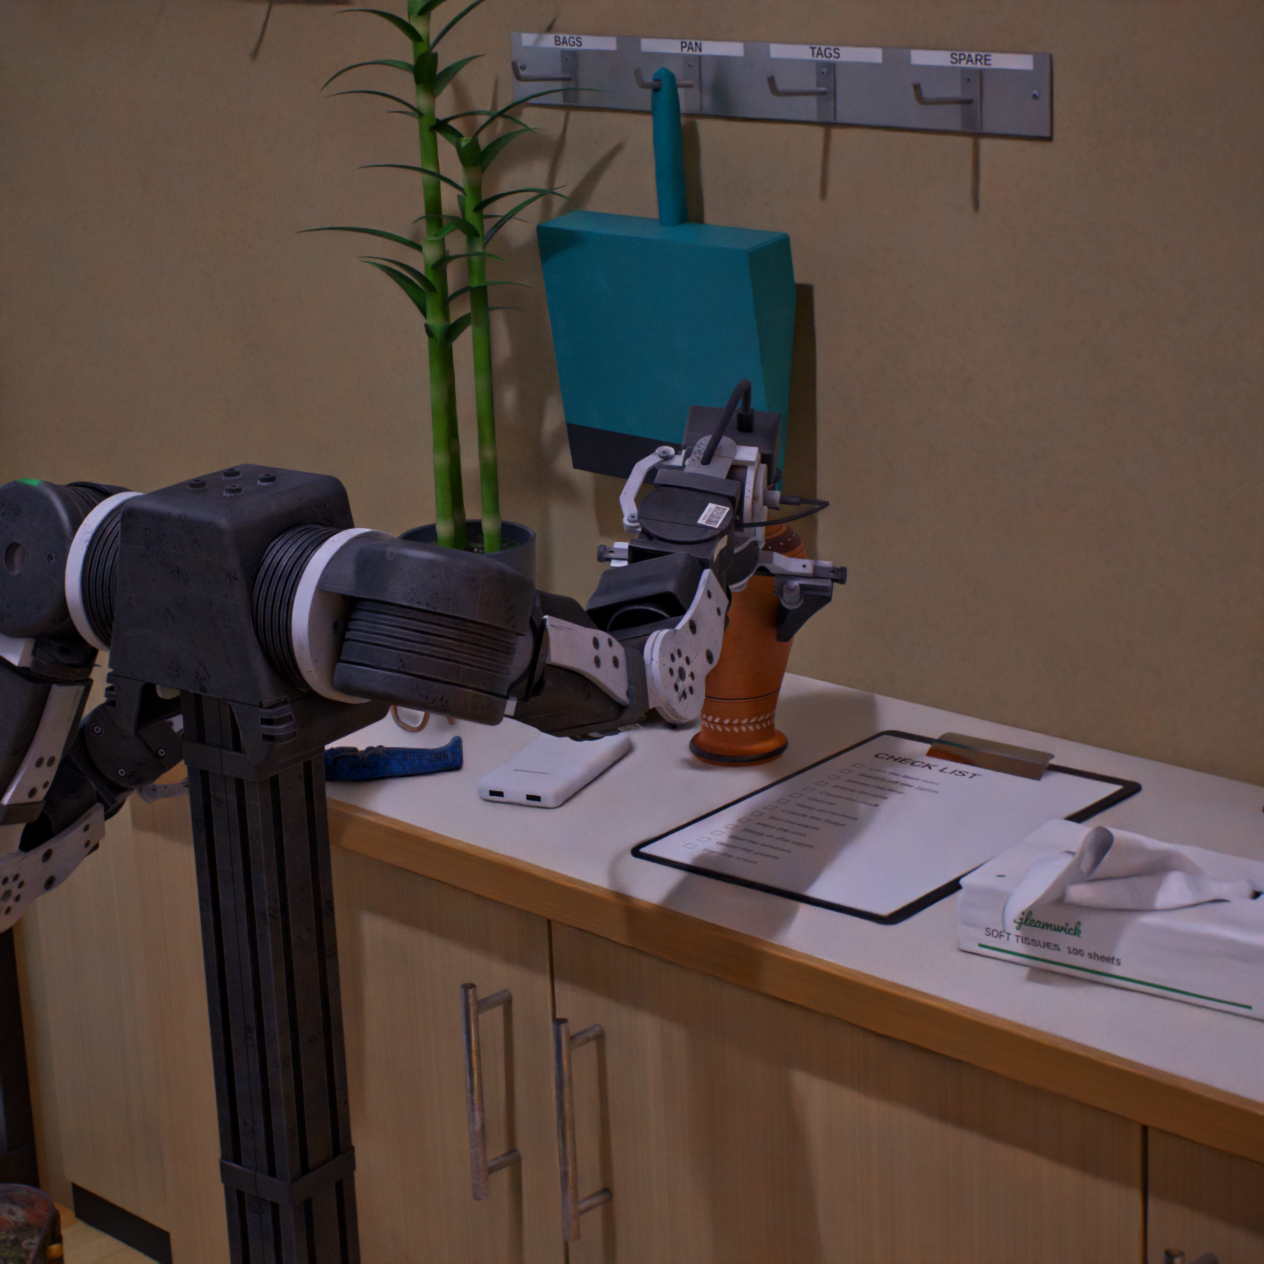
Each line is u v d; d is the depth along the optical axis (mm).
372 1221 2367
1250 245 2075
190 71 2903
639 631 1926
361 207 2762
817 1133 1970
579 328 2498
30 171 3141
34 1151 3600
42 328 3191
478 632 1687
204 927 1880
